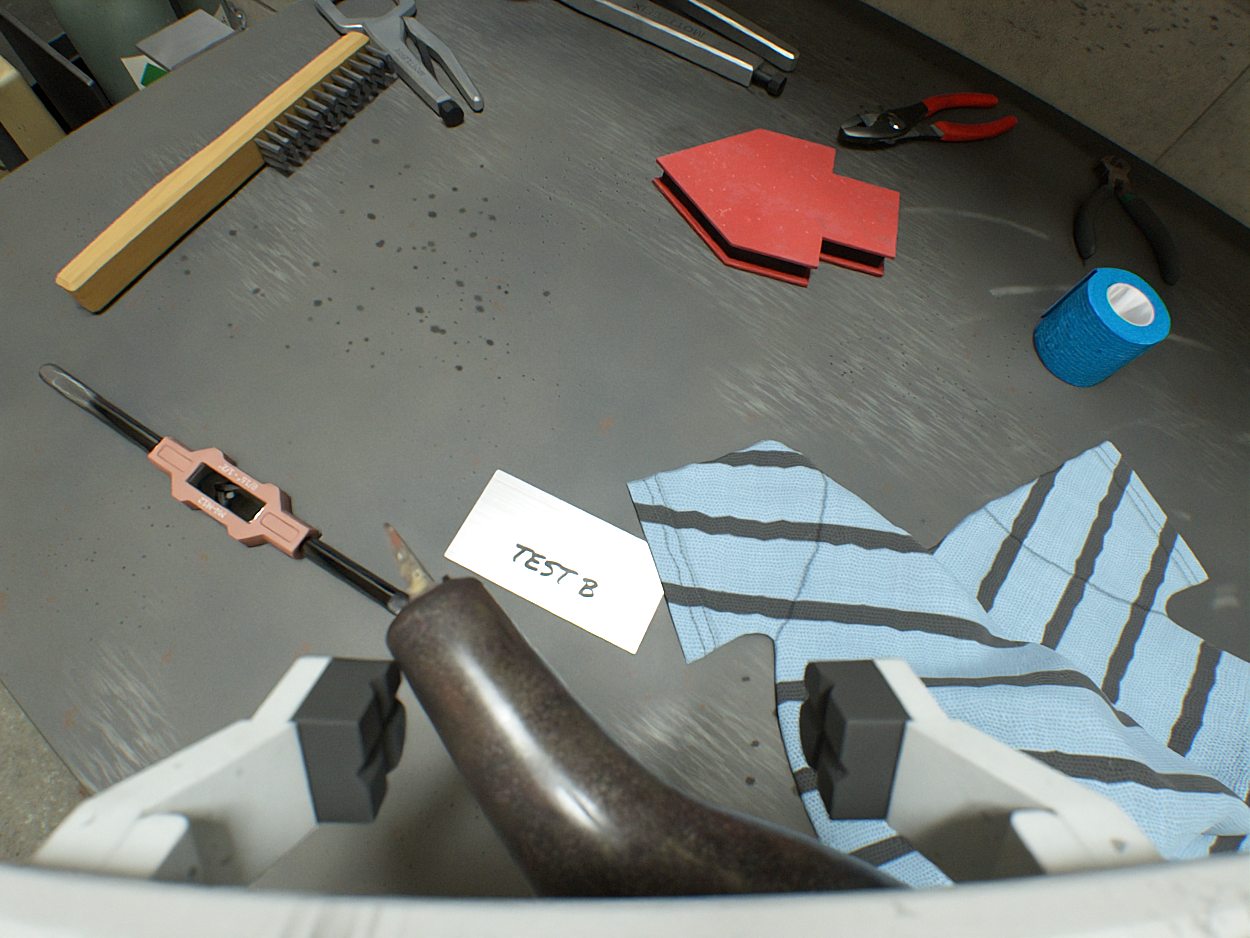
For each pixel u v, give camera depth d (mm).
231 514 279
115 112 395
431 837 247
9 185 363
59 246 347
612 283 369
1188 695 283
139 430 293
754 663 288
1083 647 301
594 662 282
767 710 280
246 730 76
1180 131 463
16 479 289
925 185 430
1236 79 415
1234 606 321
